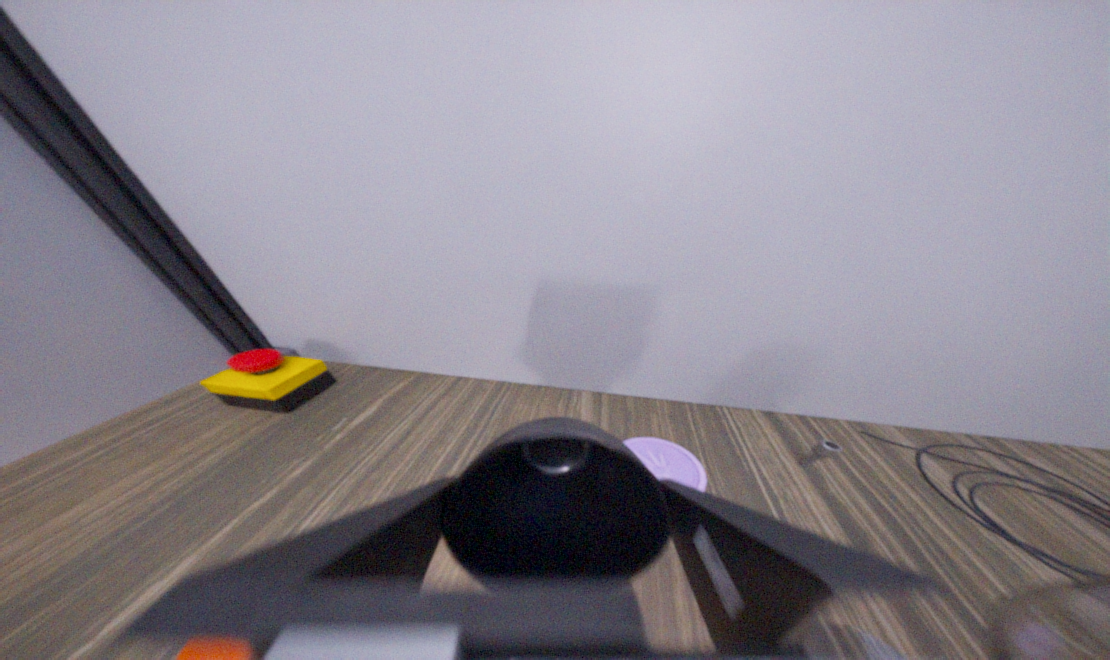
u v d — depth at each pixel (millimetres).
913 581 54
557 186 229
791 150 196
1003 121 174
